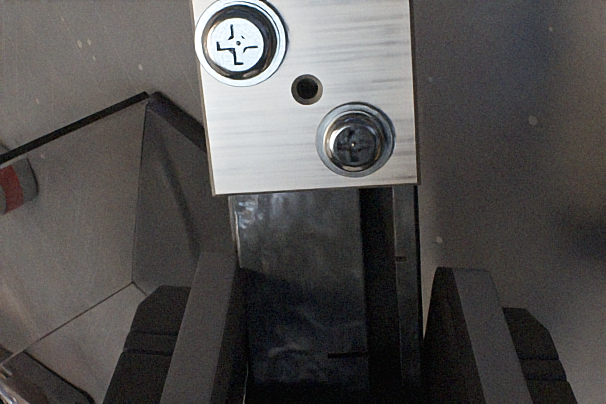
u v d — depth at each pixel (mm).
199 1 95
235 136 100
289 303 111
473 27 139
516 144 144
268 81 97
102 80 223
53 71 238
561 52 131
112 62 216
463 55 143
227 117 99
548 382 98
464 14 139
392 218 112
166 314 106
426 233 167
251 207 107
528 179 145
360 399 114
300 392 115
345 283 109
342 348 113
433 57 148
